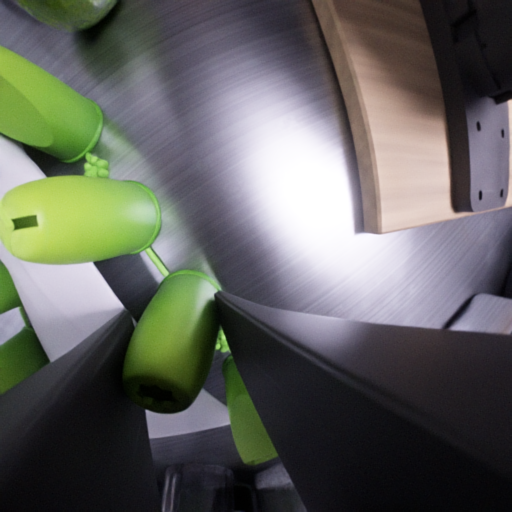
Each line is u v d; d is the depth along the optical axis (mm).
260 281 78
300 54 54
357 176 71
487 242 94
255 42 52
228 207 70
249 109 60
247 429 52
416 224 66
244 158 66
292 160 67
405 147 57
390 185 61
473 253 94
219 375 90
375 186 62
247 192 69
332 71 57
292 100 60
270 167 67
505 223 93
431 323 104
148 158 62
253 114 61
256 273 77
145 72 51
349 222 76
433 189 63
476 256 95
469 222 85
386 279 86
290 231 74
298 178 69
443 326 109
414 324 100
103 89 51
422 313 99
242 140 64
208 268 75
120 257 70
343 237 77
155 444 110
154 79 53
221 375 90
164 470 128
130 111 56
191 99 57
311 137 65
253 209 71
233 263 75
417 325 101
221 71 55
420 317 100
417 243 83
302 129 64
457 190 62
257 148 65
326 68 57
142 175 63
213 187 67
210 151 64
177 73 53
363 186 68
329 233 76
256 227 73
